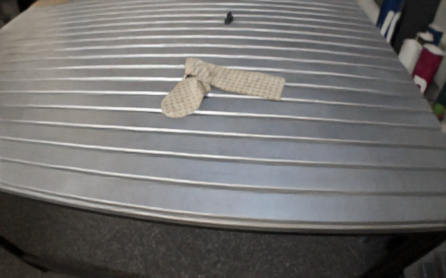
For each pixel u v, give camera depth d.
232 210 0.339
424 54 0.825
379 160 0.379
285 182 0.363
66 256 1.163
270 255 1.161
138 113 0.472
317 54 0.588
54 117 0.476
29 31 0.799
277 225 0.333
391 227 0.316
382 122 0.434
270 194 0.352
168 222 0.383
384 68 0.553
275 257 1.153
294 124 0.438
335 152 0.394
